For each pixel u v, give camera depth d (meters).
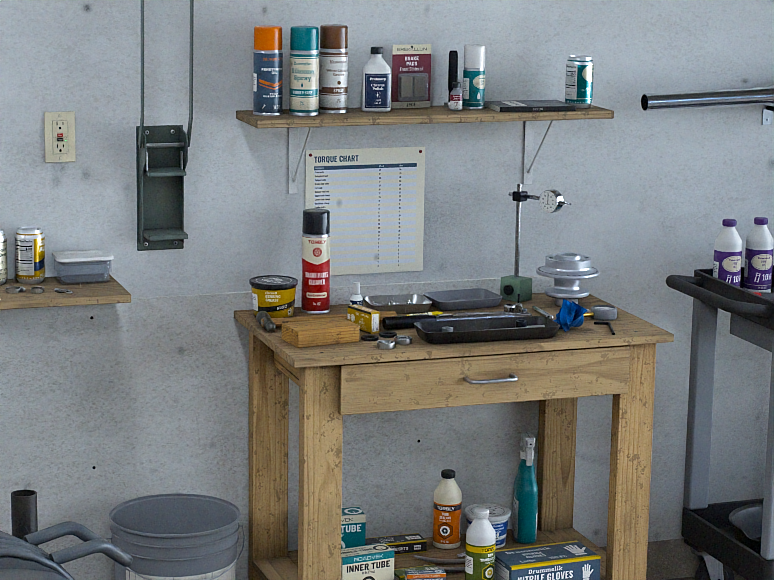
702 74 5.023
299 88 4.550
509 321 4.550
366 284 4.837
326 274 4.687
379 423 4.907
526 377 4.451
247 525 4.846
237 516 4.618
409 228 4.842
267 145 4.685
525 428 5.043
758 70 5.073
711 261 5.138
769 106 5.087
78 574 4.728
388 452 4.931
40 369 4.600
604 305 4.720
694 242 5.110
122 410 4.684
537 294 4.949
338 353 4.315
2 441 4.604
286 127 4.499
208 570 4.514
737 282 4.948
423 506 4.992
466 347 4.388
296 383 4.538
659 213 5.061
